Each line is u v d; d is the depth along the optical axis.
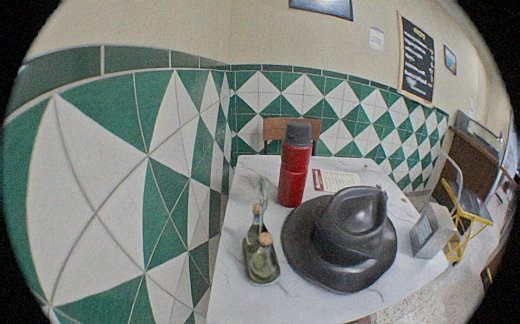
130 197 0.208
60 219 0.072
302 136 0.386
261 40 0.866
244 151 1.283
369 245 0.266
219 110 0.784
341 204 0.343
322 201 0.499
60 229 0.069
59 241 0.063
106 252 0.135
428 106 0.908
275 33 0.837
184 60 0.348
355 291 0.246
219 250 0.367
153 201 0.275
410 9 0.473
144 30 0.166
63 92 0.067
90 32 0.066
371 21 0.687
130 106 0.195
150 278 0.220
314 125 1.075
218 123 0.782
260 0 0.697
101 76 0.120
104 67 0.119
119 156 0.183
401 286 0.225
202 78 0.502
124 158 0.195
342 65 0.922
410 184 1.454
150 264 0.232
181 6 0.240
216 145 0.765
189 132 0.448
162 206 0.307
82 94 0.097
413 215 0.418
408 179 1.415
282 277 0.308
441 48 0.575
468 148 0.806
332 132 1.189
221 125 0.848
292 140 0.397
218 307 0.243
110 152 0.164
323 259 0.334
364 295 0.240
